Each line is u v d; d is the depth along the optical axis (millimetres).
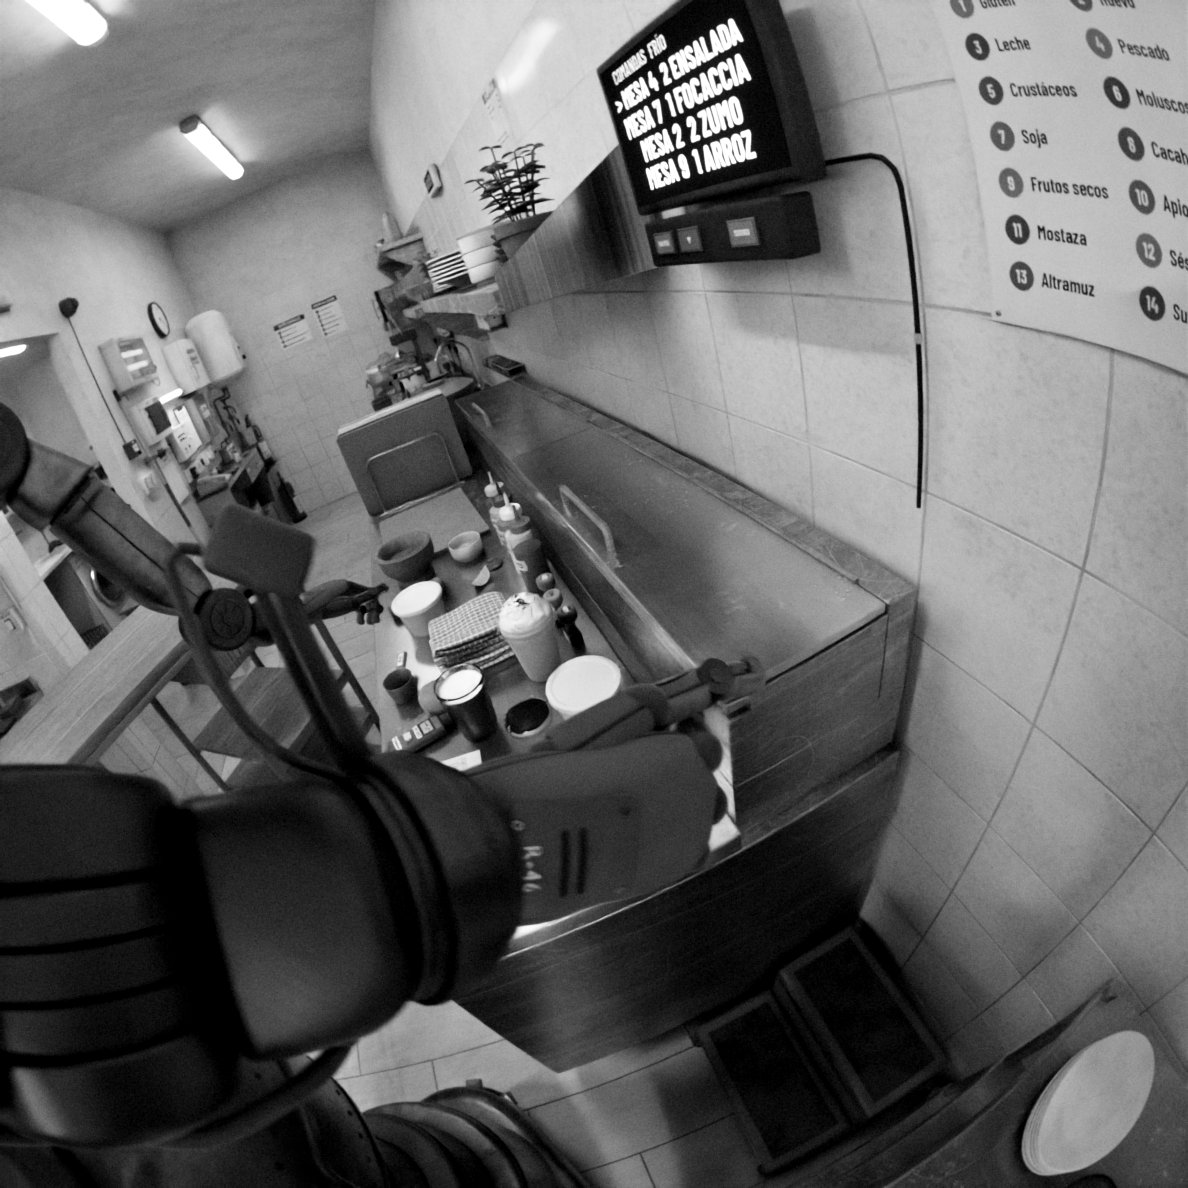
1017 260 301
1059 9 119
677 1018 895
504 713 929
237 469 3501
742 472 902
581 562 969
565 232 787
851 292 509
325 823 102
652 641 711
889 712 629
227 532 123
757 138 437
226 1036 76
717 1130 772
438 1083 1034
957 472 463
